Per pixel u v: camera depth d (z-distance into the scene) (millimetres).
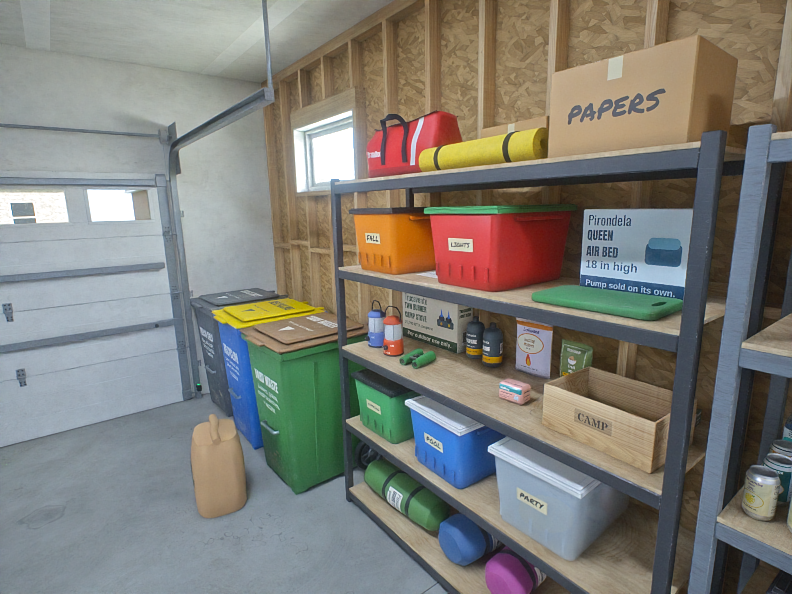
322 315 3233
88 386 3816
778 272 1488
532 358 2034
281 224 4660
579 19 1897
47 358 3614
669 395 1493
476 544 2082
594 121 1297
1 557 2392
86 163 3621
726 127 1289
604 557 1589
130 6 2679
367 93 3159
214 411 4074
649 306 1279
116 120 3700
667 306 1276
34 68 3345
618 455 1380
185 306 4198
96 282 3739
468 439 1923
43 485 3019
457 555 2082
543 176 1377
